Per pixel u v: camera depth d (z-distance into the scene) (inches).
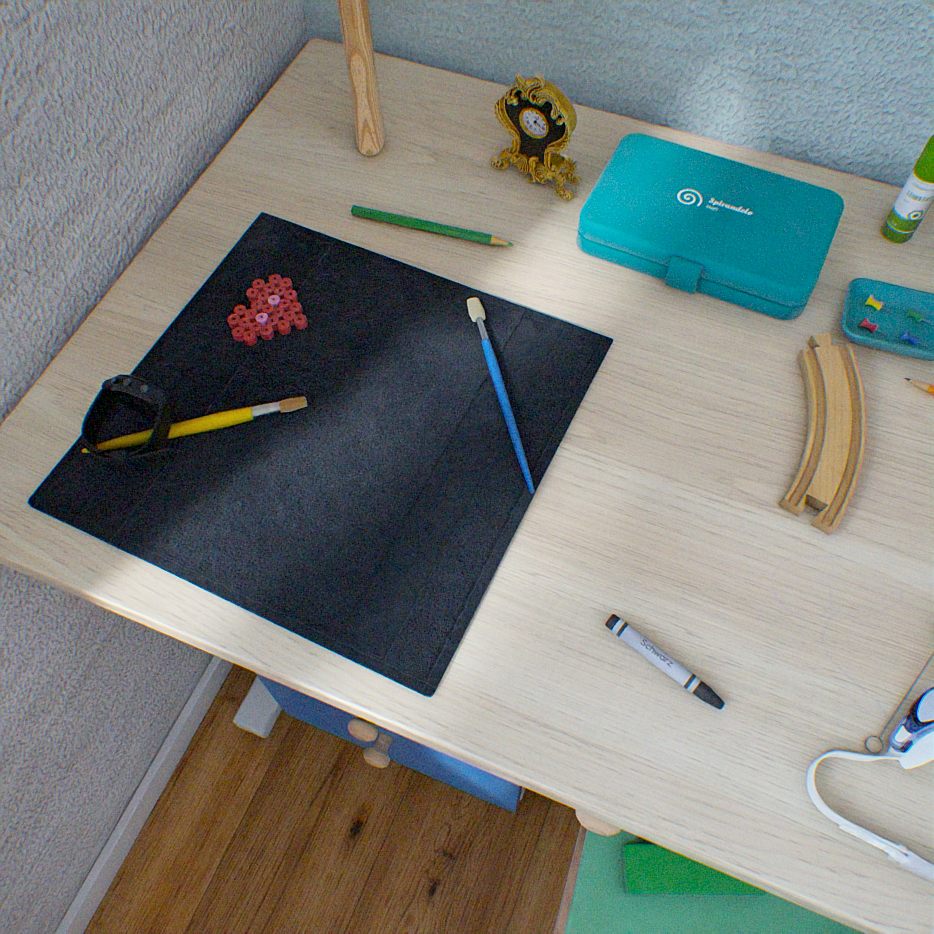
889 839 20.80
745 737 22.01
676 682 22.73
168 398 25.87
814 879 20.39
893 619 23.50
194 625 23.67
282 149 32.96
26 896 39.12
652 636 23.35
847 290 28.31
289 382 27.44
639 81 33.06
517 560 24.49
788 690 22.59
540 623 23.57
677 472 25.83
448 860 45.98
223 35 32.00
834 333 28.31
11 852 36.79
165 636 43.34
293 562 24.39
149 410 25.93
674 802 21.27
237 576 24.20
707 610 23.69
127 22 27.35
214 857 46.19
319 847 46.37
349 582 24.07
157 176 31.15
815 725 22.14
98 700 39.34
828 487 24.95
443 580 24.06
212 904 45.08
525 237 30.57
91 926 44.65
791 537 24.74
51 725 36.45
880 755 21.76
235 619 23.74
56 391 27.56
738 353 27.96
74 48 25.72
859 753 21.79
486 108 33.97
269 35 34.71
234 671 51.15
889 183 32.47
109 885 45.48
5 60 23.64
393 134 33.29
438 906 44.91
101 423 26.22
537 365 27.64
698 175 29.83
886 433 26.41
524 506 25.17
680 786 21.45
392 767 48.35
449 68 35.95
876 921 19.95
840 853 20.66
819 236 28.37
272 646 23.35
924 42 27.98
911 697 22.46
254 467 25.92
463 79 34.85
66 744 38.04
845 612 23.62
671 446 26.28
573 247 30.31
